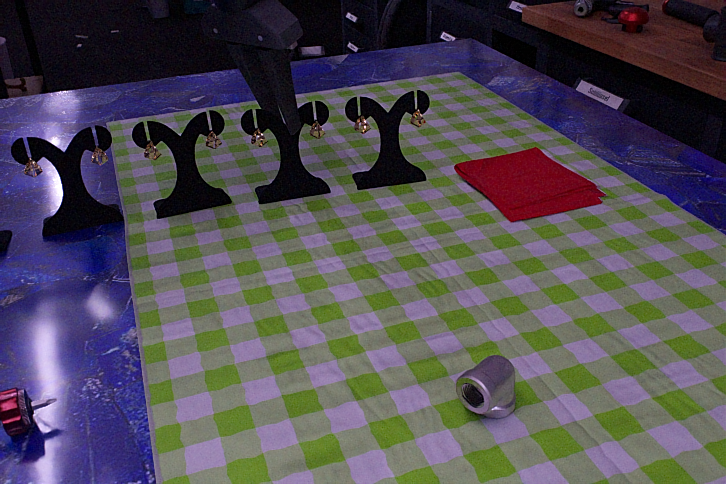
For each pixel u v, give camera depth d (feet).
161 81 4.376
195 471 1.668
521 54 7.324
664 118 3.893
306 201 2.873
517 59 7.335
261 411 1.834
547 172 2.966
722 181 2.905
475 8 7.257
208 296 2.302
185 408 1.854
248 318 2.190
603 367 1.936
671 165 3.056
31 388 1.947
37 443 1.767
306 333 2.114
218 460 1.695
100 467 1.692
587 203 2.753
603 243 2.505
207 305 2.258
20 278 2.443
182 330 2.148
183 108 3.924
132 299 2.303
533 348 2.017
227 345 2.077
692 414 1.772
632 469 1.628
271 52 2.470
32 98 4.172
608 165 3.072
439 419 1.787
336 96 4.002
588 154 3.182
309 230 2.662
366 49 10.604
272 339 2.094
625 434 1.722
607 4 4.576
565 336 2.059
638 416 1.772
